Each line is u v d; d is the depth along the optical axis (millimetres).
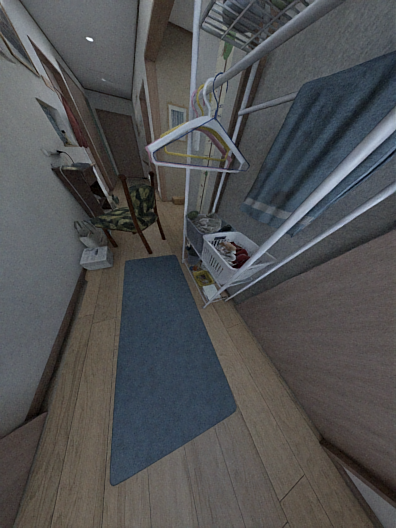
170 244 1624
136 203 938
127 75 2390
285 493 452
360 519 431
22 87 983
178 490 437
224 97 548
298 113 309
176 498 426
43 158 998
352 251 325
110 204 2012
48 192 950
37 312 639
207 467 475
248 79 408
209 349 768
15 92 898
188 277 1213
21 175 763
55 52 1907
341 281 361
